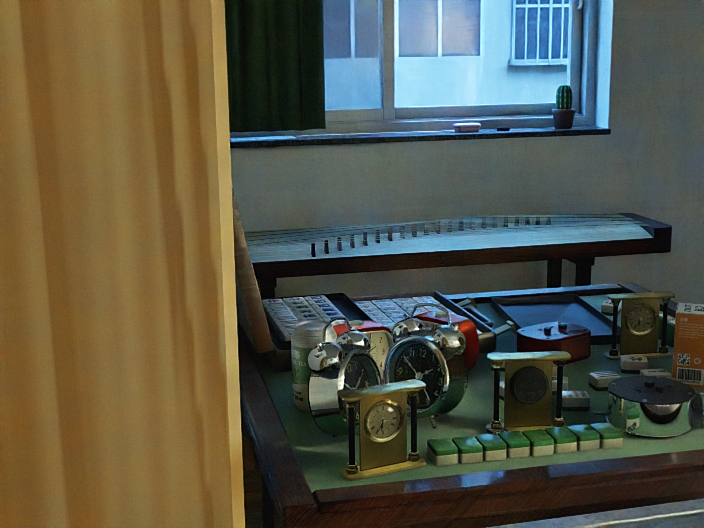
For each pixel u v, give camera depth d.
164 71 0.105
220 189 0.109
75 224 0.106
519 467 1.255
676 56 3.536
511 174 3.498
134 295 0.109
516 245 3.160
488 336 1.704
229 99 3.135
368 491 1.167
